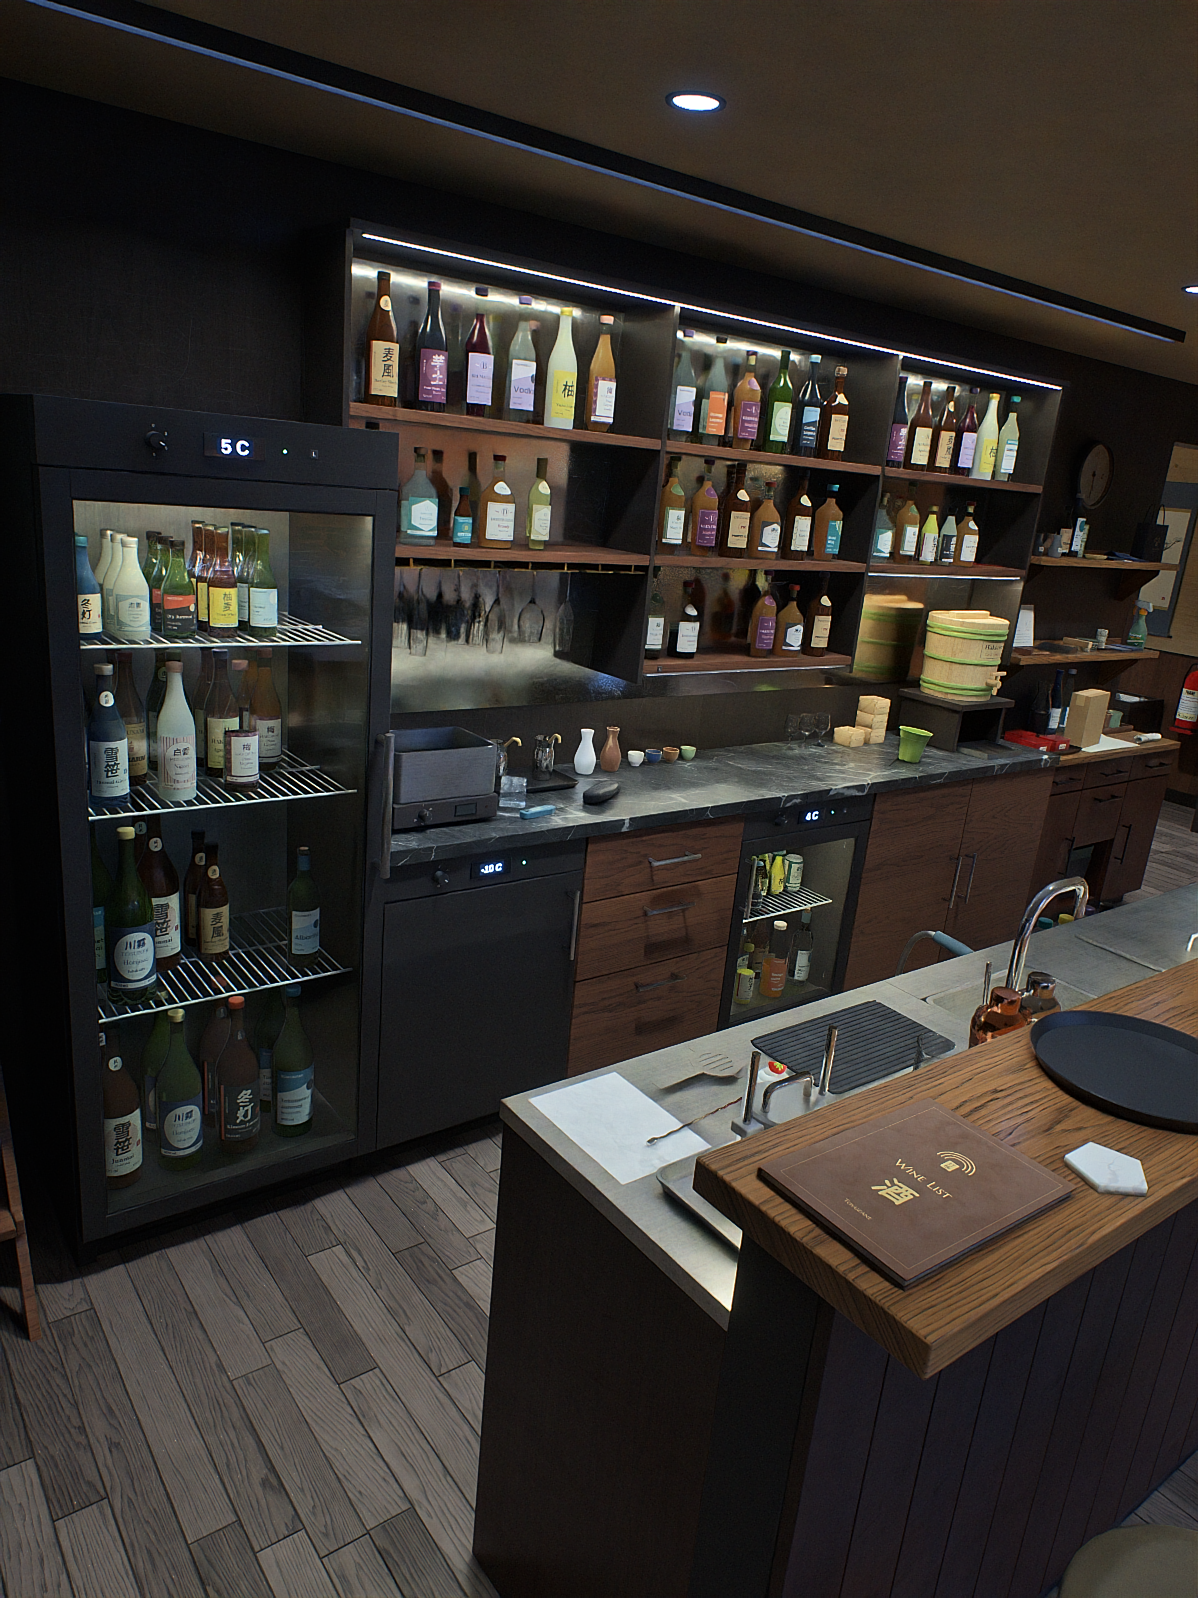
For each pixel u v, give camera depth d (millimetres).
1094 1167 1286
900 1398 1300
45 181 2269
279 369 2655
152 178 2382
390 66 1910
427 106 2038
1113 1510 1959
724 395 3190
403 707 3094
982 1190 1217
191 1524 1919
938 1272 1100
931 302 3674
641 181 2385
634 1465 1476
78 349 2391
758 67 1755
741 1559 1313
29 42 1963
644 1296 1415
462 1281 2545
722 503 3584
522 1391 1705
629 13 1596
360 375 2751
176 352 2509
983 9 1475
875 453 3674
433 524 2760
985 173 2199
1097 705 4844
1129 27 1487
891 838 3803
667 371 3038
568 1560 1646
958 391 4121
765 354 3513
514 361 2780
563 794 3172
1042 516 4718
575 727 3490
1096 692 4877
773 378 3561
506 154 2389
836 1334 1162
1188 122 1816
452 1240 2675
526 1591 1766
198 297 2503
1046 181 2213
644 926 3192
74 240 2329
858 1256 1114
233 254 2521
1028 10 1465
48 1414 2104
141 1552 1863
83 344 2394
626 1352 1462
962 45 1597
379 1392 2224
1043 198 2335
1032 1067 1526
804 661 3705
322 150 2498
